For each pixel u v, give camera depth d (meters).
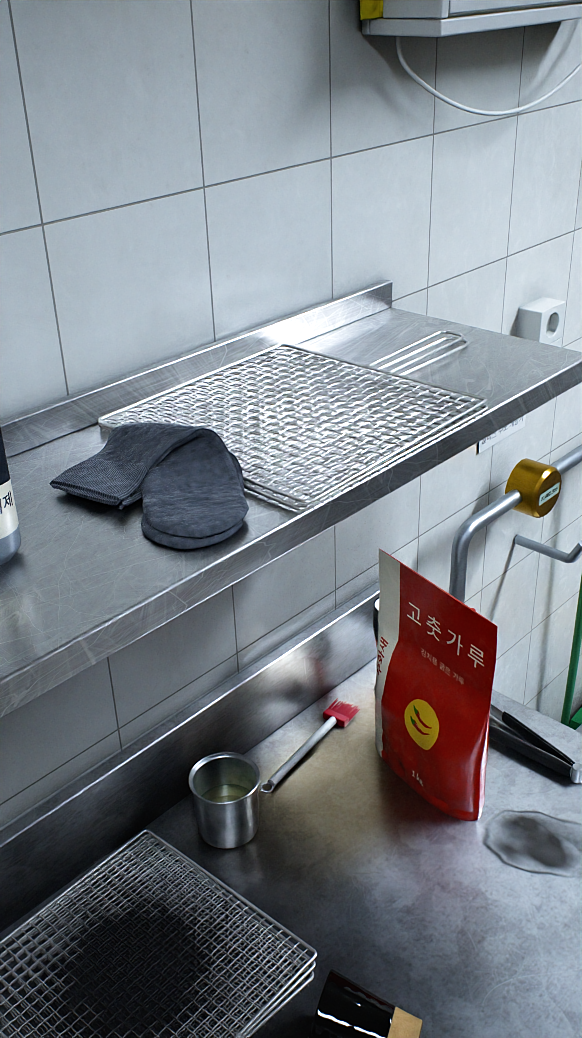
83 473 0.884
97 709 1.171
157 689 1.238
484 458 1.656
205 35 0.978
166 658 1.232
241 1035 1.003
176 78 0.969
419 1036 0.955
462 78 1.292
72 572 0.768
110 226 0.968
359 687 1.497
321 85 1.113
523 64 1.381
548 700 2.220
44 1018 1.044
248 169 1.074
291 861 1.214
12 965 1.101
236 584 1.286
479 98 1.332
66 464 0.934
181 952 1.105
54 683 0.690
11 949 1.114
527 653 2.049
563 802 1.282
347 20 1.110
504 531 1.796
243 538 0.804
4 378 0.936
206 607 1.256
